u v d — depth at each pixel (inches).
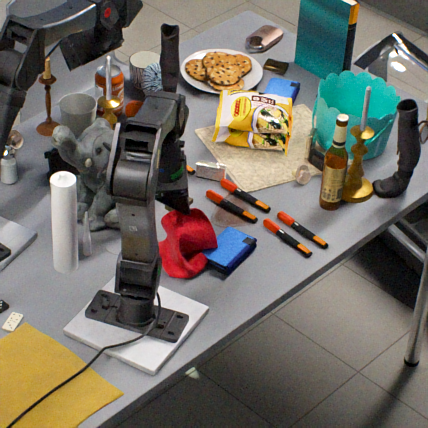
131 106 115.16
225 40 127.33
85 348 93.33
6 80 96.40
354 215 106.81
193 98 119.11
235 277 100.10
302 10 120.55
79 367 91.65
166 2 190.04
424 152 114.23
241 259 101.13
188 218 100.11
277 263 101.63
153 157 83.32
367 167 112.08
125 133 84.71
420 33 186.63
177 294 97.41
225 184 108.50
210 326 95.73
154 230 88.93
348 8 115.91
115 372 91.61
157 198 97.52
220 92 118.89
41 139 112.98
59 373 91.15
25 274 99.20
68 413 88.25
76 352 92.97
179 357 93.08
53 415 88.07
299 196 108.44
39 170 109.50
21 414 87.69
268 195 108.34
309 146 111.15
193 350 93.70
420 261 136.28
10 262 100.20
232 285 99.37
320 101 111.43
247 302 97.95
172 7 188.99
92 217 102.97
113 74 113.13
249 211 106.55
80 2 101.08
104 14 102.16
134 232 88.42
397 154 113.49
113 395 89.71
